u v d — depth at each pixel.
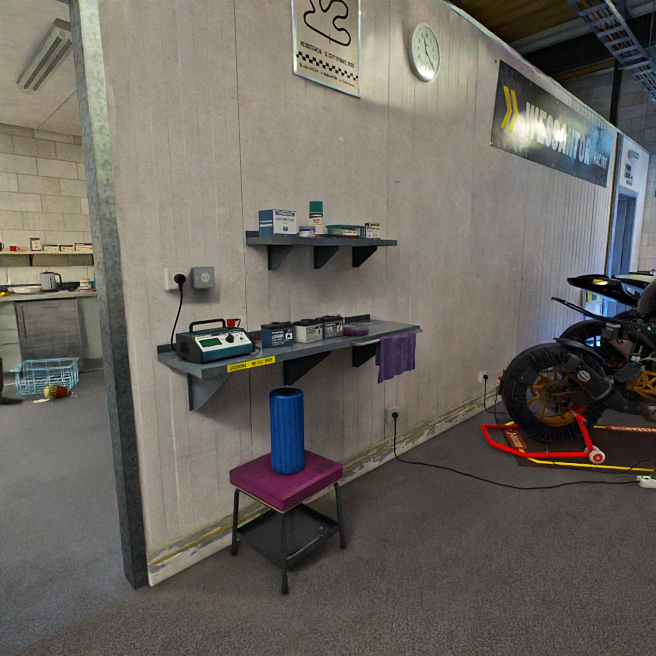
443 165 2.840
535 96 3.665
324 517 1.965
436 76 2.617
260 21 1.788
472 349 3.409
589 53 5.548
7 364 4.377
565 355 2.629
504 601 1.613
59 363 4.513
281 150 1.934
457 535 1.995
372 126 2.327
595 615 1.547
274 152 1.908
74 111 4.227
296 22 1.904
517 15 5.350
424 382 2.975
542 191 4.020
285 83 1.907
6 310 4.321
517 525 2.065
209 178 1.711
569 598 1.624
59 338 4.637
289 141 1.957
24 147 4.727
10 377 4.460
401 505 2.239
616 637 1.457
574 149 4.449
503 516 2.137
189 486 1.800
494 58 3.139
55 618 1.555
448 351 3.152
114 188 1.474
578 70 6.979
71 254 5.156
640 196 6.679
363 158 2.304
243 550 1.906
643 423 3.290
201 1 1.610
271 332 1.713
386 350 1.983
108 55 1.416
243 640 1.459
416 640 1.453
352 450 2.518
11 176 4.676
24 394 4.127
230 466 1.932
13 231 4.743
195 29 1.605
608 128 5.192
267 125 1.867
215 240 1.760
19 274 4.824
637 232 6.818
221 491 1.915
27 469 2.658
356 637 1.466
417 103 2.573
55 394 3.971
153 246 1.587
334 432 2.390
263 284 1.947
